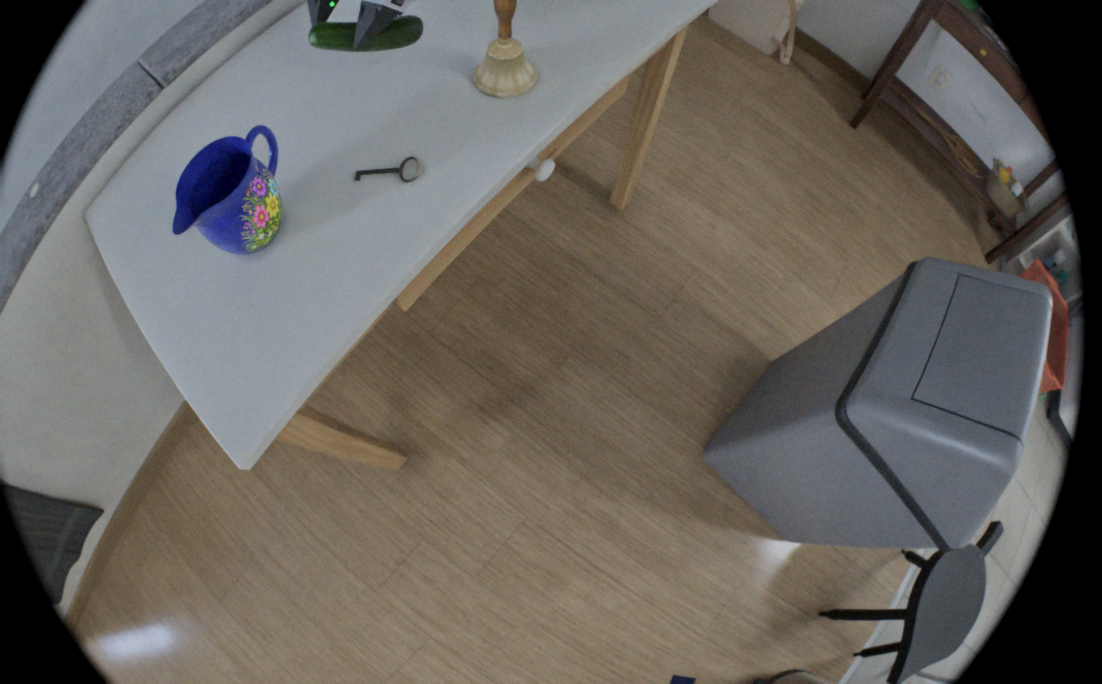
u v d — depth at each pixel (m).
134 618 0.944
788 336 1.281
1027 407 0.361
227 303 0.494
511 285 1.308
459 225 0.539
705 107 1.534
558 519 1.128
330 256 0.513
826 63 1.671
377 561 1.081
